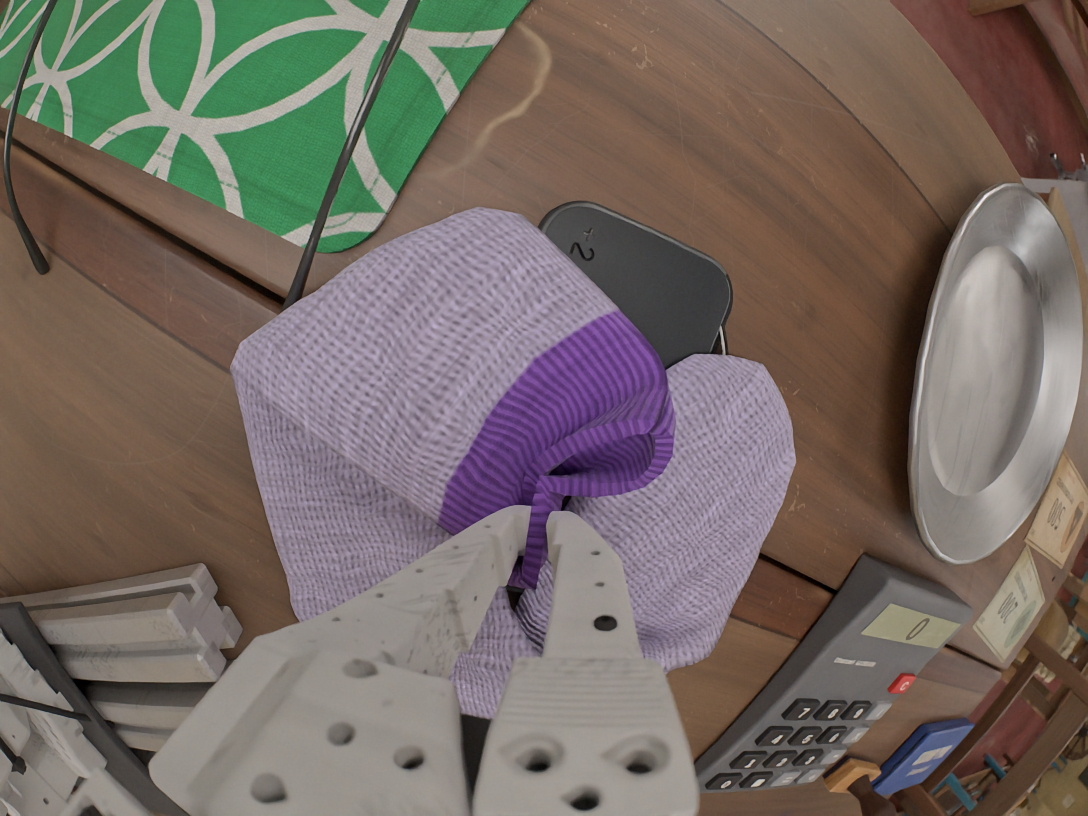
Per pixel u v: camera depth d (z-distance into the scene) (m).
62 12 0.065
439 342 0.105
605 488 0.119
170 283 0.114
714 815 0.224
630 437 0.125
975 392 0.161
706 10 0.112
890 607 0.157
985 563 0.199
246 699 0.052
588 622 0.076
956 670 0.232
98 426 0.120
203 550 0.137
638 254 0.126
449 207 0.122
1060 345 0.155
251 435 0.121
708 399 0.132
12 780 0.056
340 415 0.103
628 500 0.135
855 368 0.150
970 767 2.413
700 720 0.188
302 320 0.102
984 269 0.147
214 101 0.098
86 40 0.076
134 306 0.114
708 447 0.136
